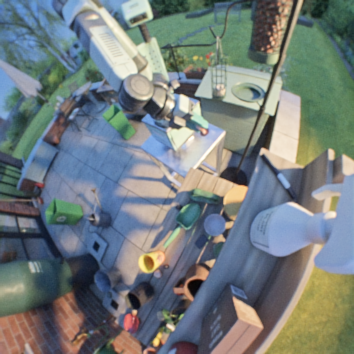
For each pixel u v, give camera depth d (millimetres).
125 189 1699
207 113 1103
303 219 110
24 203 2146
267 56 155
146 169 1705
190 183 652
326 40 2128
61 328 688
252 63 2099
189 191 605
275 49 144
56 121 2469
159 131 569
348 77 1515
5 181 2078
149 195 1598
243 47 2416
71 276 1049
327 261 59
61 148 2550
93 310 1145
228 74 815
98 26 116
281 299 146
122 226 1572
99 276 1265
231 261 242
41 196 2294
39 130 4137
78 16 87
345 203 61
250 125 985
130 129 1830
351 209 54
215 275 241
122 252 1484
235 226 258
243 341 106
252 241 229
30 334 435
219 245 499
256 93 544
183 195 644
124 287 1362
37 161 2110
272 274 209
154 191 1597
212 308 214
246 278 226
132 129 1858
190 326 218
